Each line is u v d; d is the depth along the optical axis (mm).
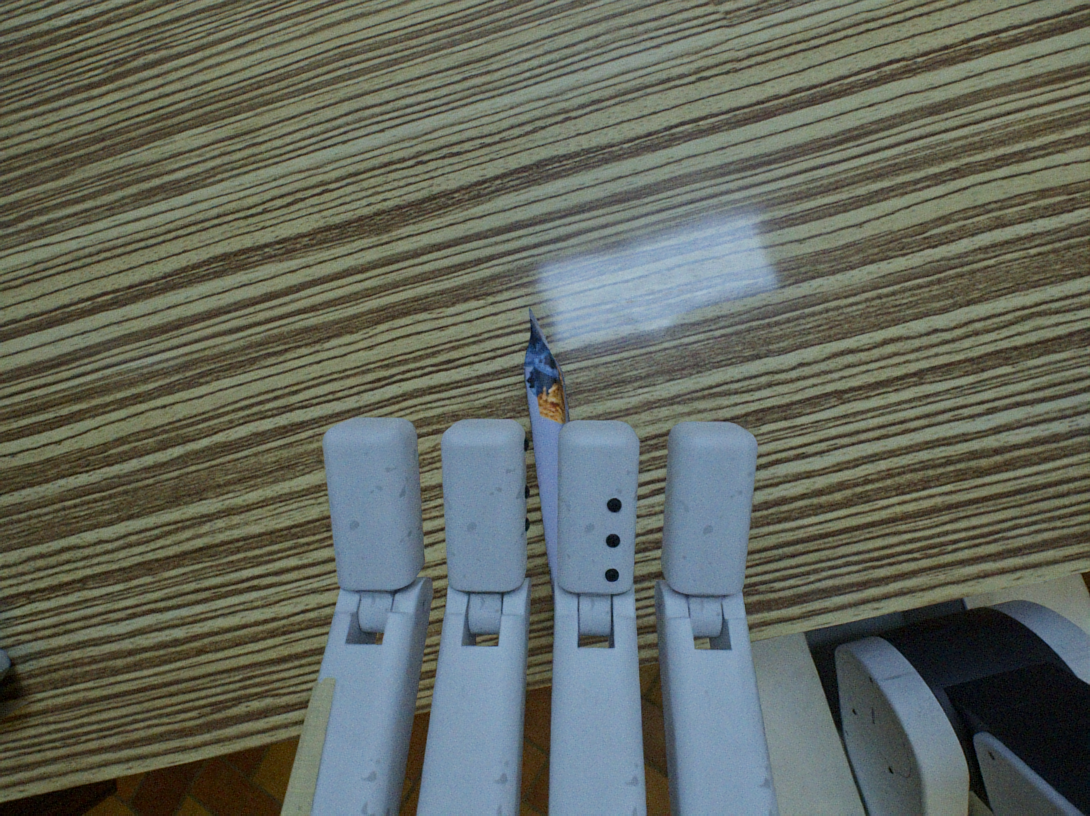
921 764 378
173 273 281
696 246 252
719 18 262
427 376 260
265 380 269
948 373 234
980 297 236
